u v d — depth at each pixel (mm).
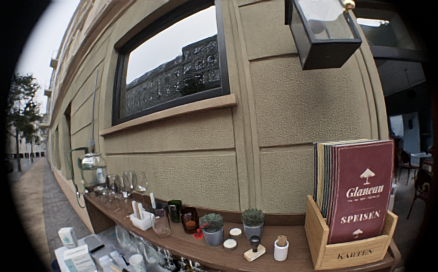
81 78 1482
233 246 325
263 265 253
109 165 973
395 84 2716
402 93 2917
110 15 1046
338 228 204
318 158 311
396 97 3312
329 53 276
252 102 535
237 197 560
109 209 529
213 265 276
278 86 491
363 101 376
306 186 461
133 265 434
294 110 474
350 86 387
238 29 543
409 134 2743
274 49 488
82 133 1330
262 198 522
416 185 881
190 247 339
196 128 622
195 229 438
